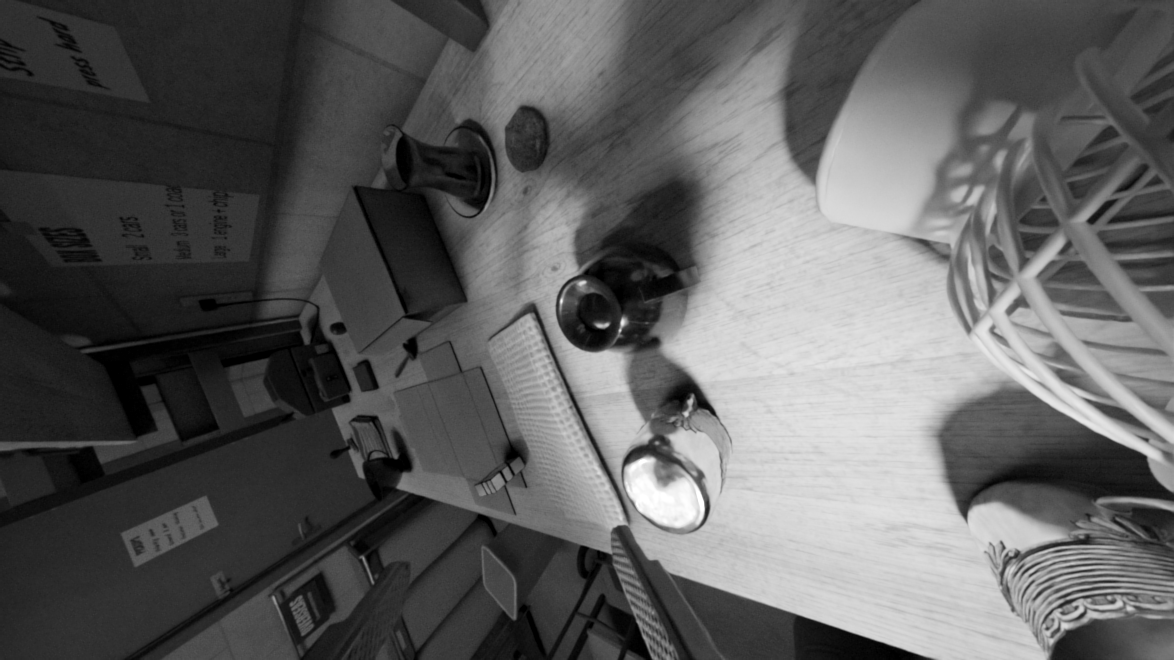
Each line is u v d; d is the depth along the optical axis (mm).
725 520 276
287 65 318
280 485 2036
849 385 198
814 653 1022
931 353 173
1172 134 120
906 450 190
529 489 463
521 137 290
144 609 1575
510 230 349
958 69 91
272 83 329
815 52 170
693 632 112
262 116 360
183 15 257
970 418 170
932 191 104
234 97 330
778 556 255
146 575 1603
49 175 343
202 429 963
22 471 726
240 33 280
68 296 563
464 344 472
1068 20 76
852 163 118
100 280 550
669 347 266
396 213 394
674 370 269
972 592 189
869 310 183
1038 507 145
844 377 199
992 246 151
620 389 311
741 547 273
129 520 1606
